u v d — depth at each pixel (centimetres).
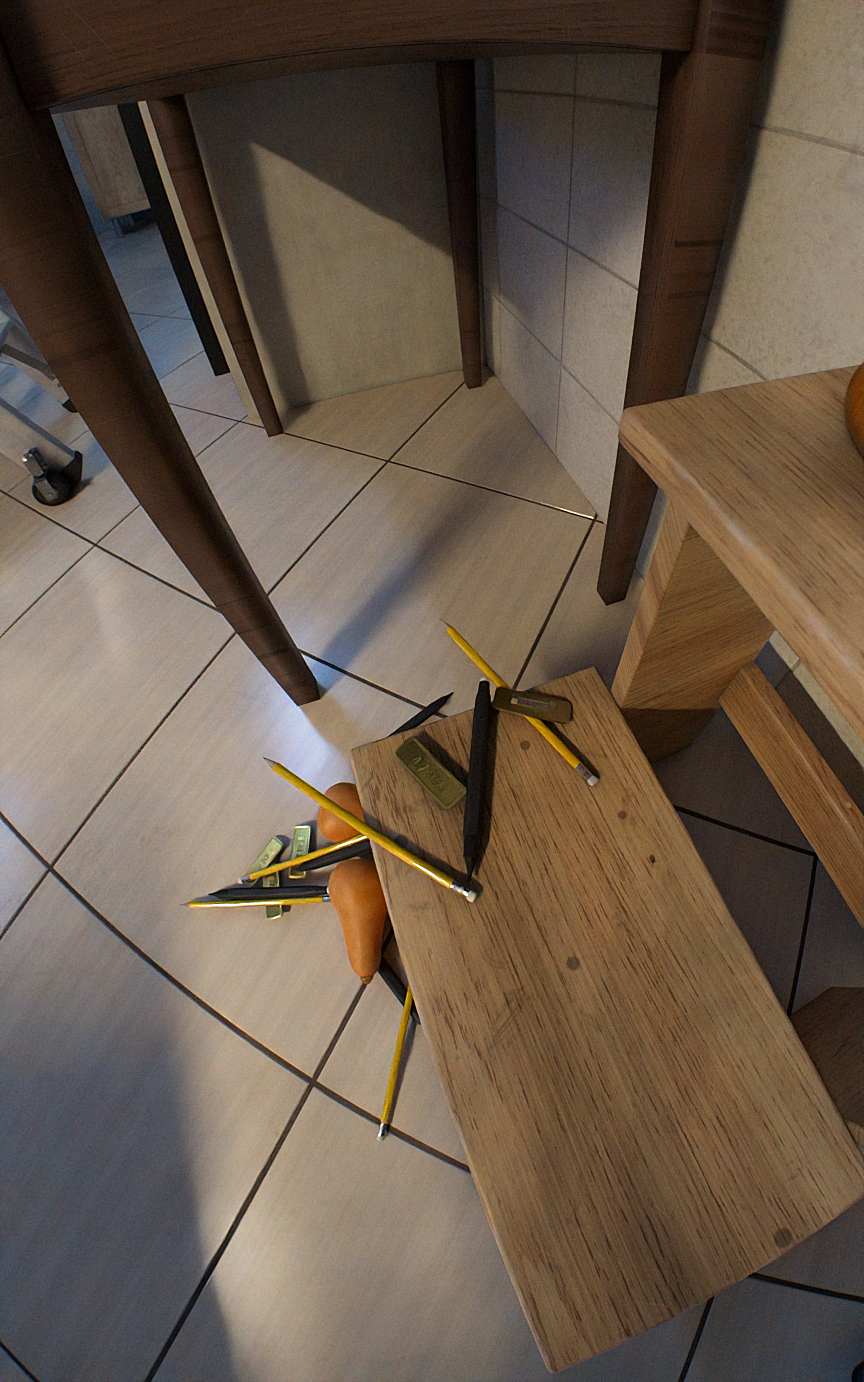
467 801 34.3
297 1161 33.8
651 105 44.2
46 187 20.5
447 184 85.4
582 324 73.8
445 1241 29.9
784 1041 24.3
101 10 16.9
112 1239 26.6
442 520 88.9
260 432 107.8
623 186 53.5
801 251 35.8
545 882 31.5
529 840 33.4
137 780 58.3
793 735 40.7
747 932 47.7
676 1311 15.3
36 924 45.4
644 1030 25.4
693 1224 18.2
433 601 77.6
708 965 27.7
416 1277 27.7
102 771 58.7
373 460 100.1
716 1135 21.3
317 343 105.1
